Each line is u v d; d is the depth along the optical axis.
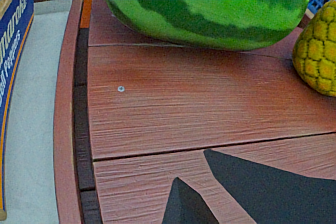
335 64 0.293
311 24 0.305
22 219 0.145
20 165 0.166
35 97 0.204
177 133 0.224
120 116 0.211
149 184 0.188
